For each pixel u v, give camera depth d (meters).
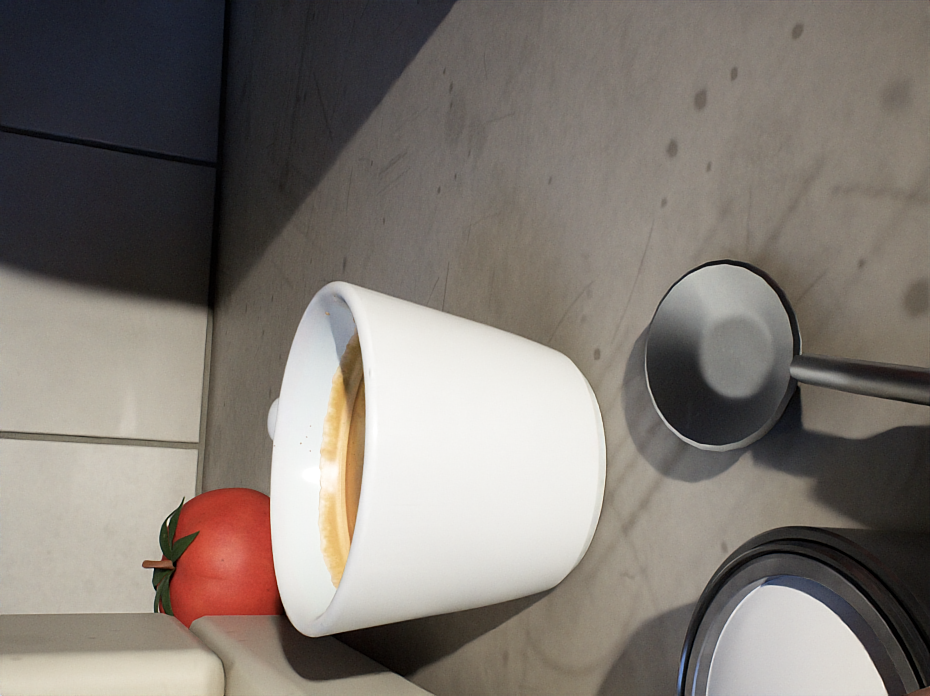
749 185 0.175
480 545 0.191
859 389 0.134
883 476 0.144
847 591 0.122
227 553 0.373
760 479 0.166
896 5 0.150
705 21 0.191
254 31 0.559
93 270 0.570
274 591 0.380
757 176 0.174
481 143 0.277
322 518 0.230
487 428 0.190
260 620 0.340
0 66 0.569
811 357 0.147
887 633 0.116
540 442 0.196
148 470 0.565
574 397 0.205
